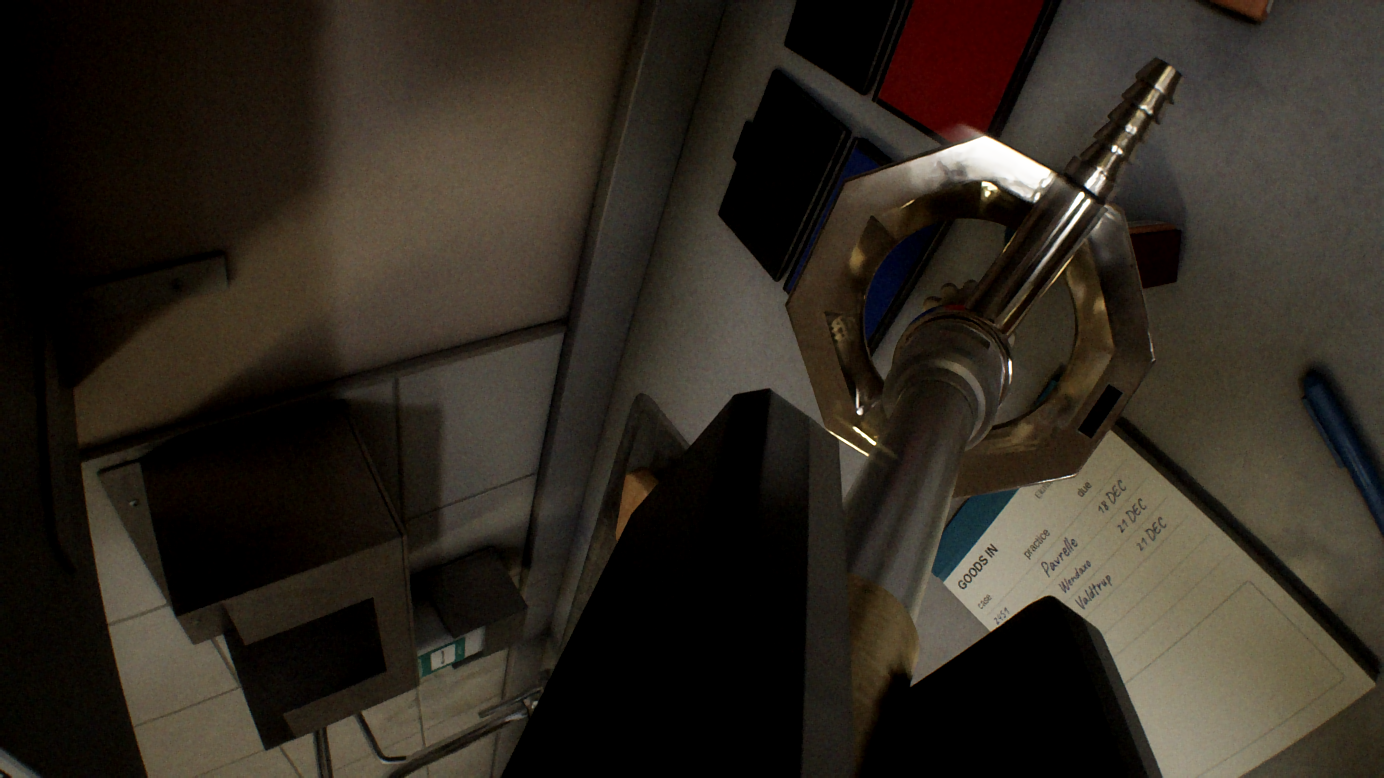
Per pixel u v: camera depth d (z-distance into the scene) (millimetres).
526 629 933
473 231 468
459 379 547
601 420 689
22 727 131
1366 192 205
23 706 137
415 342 502
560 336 589
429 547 680
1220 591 277
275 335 418
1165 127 262
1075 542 334
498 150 436
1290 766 262
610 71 446
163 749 614
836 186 396
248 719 682
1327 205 218
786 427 54
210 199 333
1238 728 276
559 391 627
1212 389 273
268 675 546
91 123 264
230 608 362
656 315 582
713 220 500
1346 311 221
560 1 388
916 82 339
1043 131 306
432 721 1009
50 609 191
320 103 340
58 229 282
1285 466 253
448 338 520
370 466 451
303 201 372
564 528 796
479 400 579
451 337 522
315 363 454
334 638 592
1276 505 258
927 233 359
